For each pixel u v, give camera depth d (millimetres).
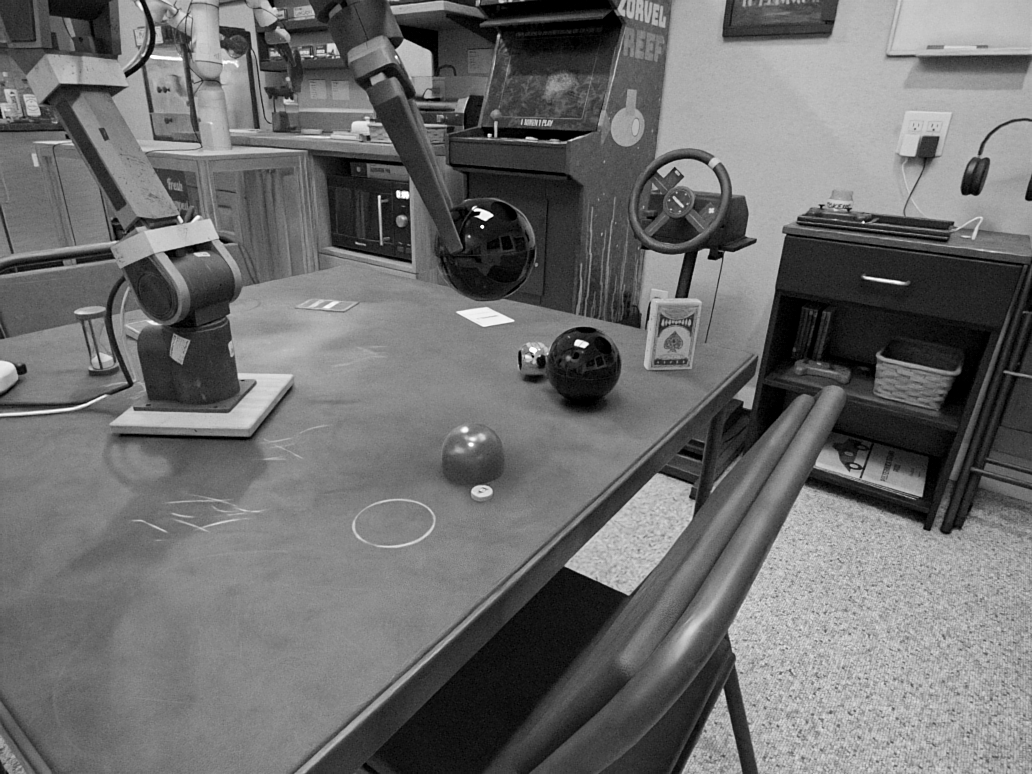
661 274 2368
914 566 1576
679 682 296
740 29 1933
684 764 617
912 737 1130
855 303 1653
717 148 2107
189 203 3131
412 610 414
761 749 1105
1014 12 1559
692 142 2150
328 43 3020
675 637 306
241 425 618
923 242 1511
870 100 1808
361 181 2399
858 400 1735
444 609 416
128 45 4134
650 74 2034
